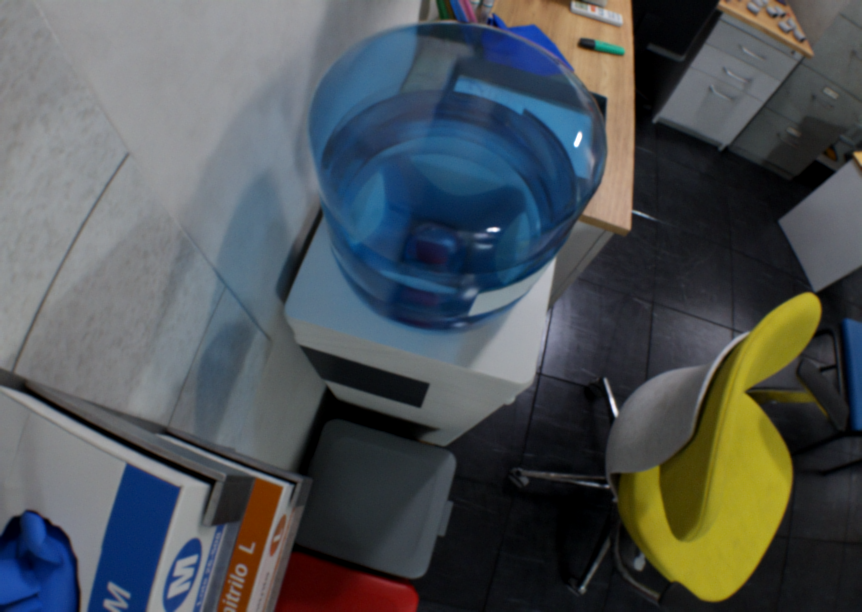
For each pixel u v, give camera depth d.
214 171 0.348
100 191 0.217
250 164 0.406
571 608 1.243
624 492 0.869
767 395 0.978
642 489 0.853
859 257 1.477
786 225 1.848
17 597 0.121
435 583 1.250
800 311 0.630
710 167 1.967
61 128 0.172
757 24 1.317
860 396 1.067
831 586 1.274
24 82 0.139
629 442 0.856
